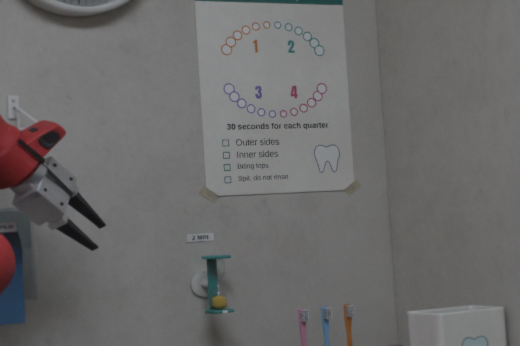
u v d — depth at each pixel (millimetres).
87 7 2388
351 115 2685
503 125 2444
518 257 2425
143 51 2479
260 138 2583
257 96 2585
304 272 2614
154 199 2473
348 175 2672
